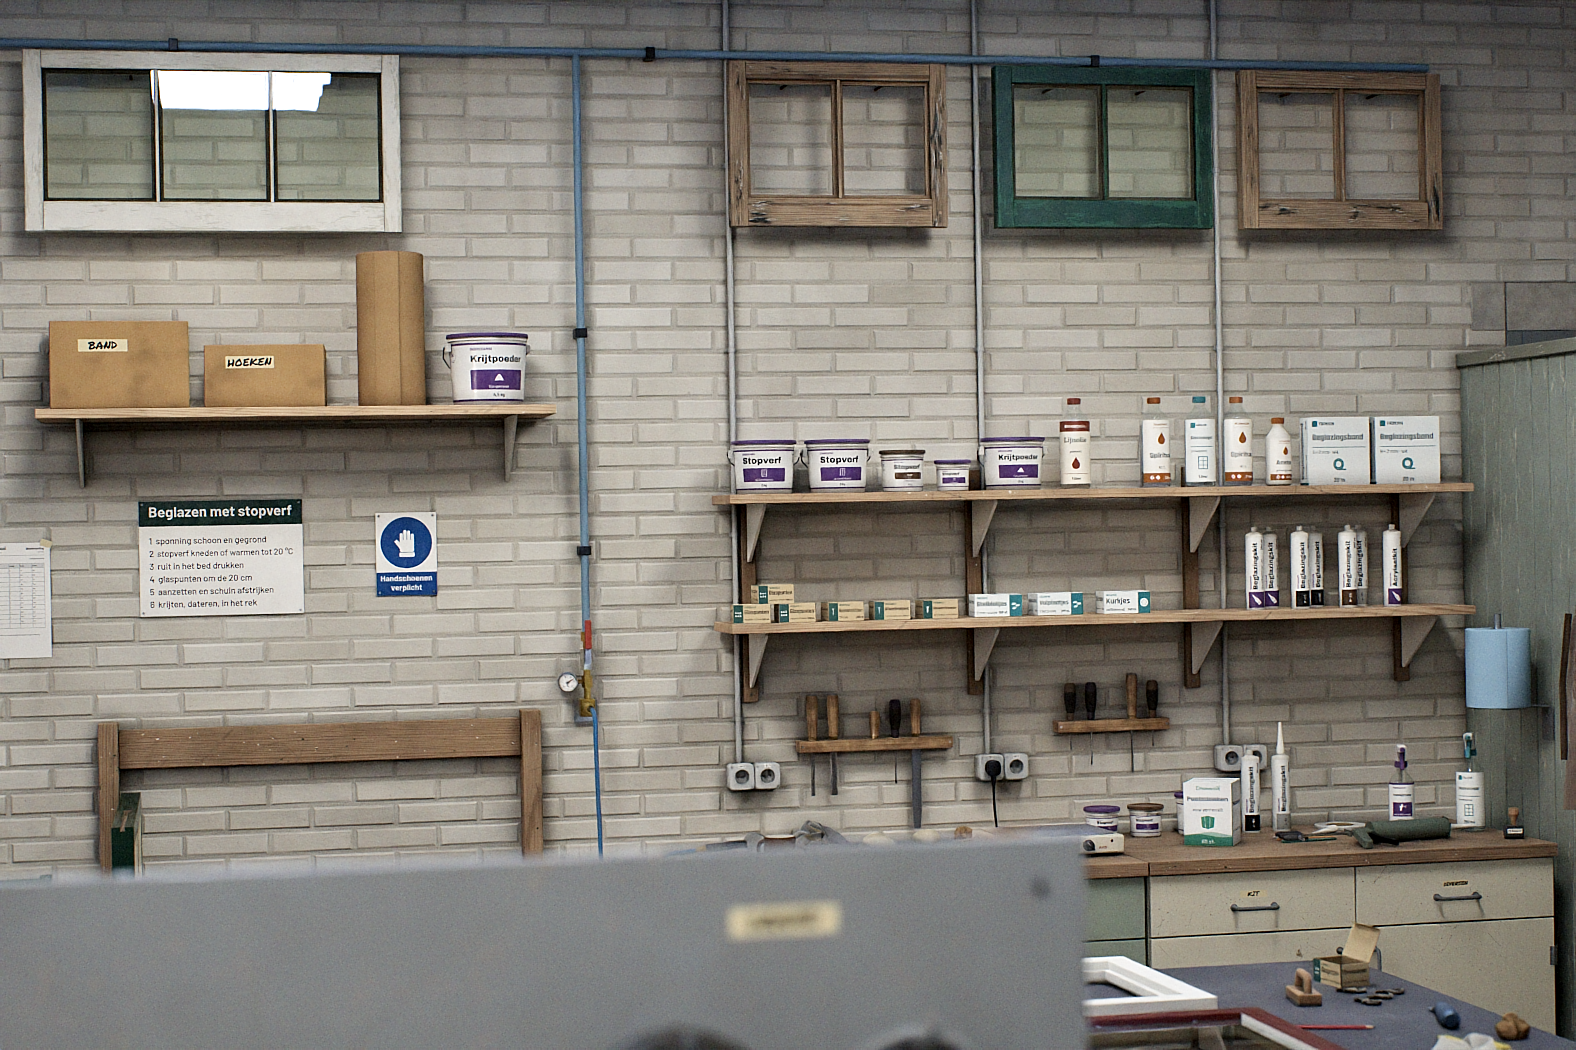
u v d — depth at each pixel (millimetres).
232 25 7200
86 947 1808
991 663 7629
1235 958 7093
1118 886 7027
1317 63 7780
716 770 7466
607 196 7406
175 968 1820
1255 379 7792
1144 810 7572
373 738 7227
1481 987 7236
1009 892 1940
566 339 7382
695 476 7456
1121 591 7502
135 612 7145
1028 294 7652
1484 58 7941
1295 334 7818
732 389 7457
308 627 7241
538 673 7365
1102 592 7490
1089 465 7510
